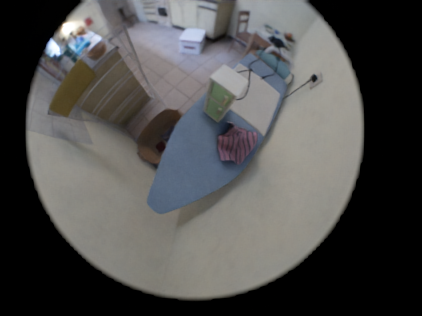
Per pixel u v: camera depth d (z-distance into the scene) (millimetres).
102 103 753
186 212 567
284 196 159
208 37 1629
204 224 324
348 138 57
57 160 174
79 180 236
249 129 410
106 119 913
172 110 1073
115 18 1811
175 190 356
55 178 125
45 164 104
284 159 248
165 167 375
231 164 379
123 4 1622
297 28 619
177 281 88
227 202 346
